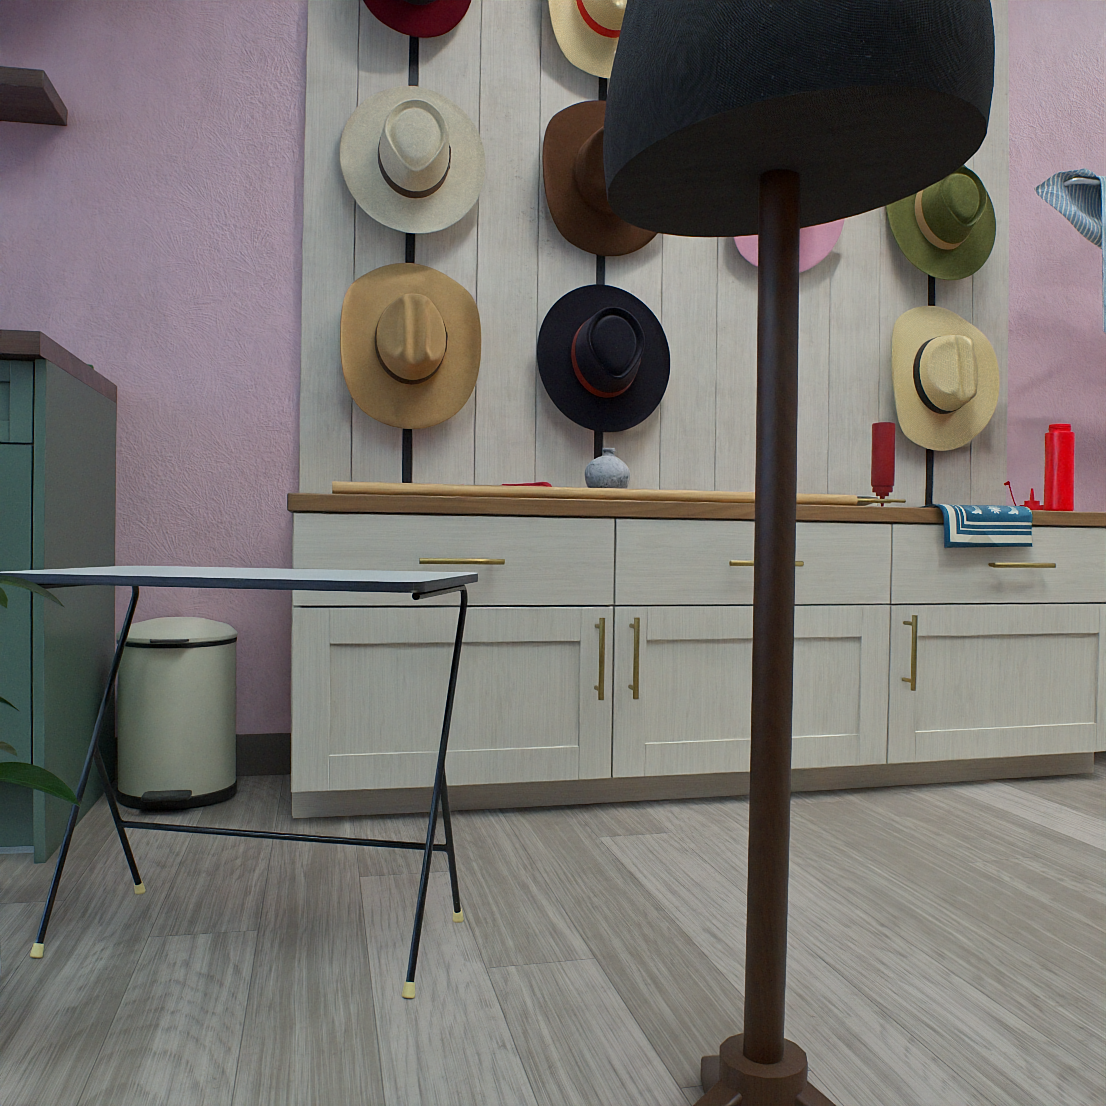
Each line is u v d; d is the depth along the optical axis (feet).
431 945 4.399
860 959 4.291
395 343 7.129
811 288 8.405
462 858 5.610
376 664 6.218
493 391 7.765
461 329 7.573
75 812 4.421
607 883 5.233
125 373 7.183
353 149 7.380
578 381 7.774
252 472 7.411
